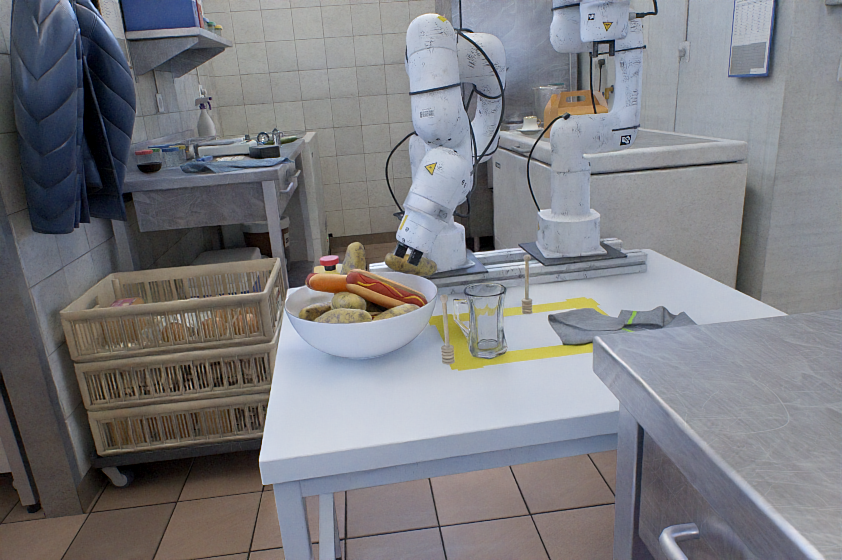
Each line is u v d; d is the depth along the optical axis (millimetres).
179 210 2169
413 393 845
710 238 2184
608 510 1653
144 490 1885
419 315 911
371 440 739
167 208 2162
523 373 879
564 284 1240
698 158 2089
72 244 1901
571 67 3746
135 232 2442
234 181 2111
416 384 869
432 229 922
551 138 1242
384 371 917
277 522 1700
